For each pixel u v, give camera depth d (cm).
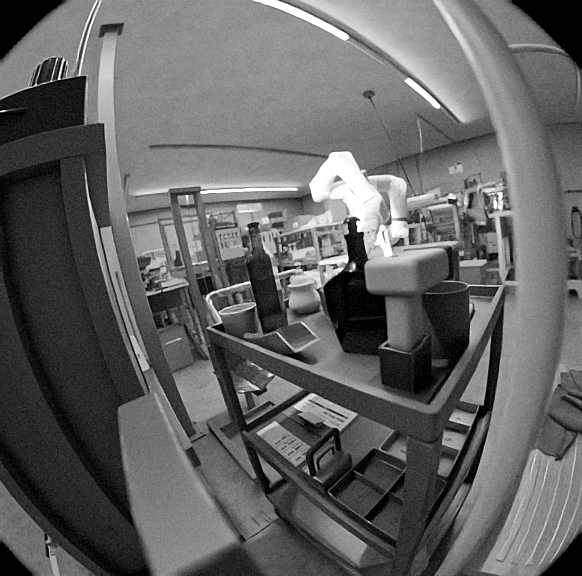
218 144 360.6
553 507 13.8
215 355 66.6
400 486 44.4
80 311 52.1
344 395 28.0
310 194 903.4
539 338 7.9
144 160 338.9
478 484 74.2
